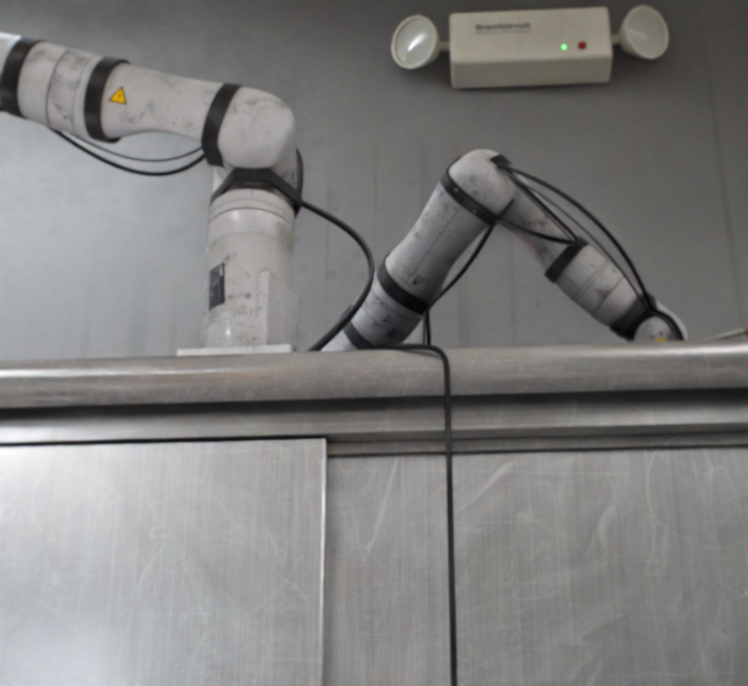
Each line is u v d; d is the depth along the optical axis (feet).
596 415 4.817
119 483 4.824
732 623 4.550
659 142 8.372
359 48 8.838
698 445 4.826
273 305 5.113
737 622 4.551
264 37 8.927
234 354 4.871
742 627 4.542
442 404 4.873
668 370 4.731
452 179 6.560
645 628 4.561
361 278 8.081
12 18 9.133
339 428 4.857
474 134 8.485
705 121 8.419
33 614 4.632
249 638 4.548
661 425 4.792
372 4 8.992
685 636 4.541
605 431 4.831
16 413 4.964
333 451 4.894
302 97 8.693
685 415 4.796
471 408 4.859
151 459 4.857
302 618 4.567
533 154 8.392
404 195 8.319
